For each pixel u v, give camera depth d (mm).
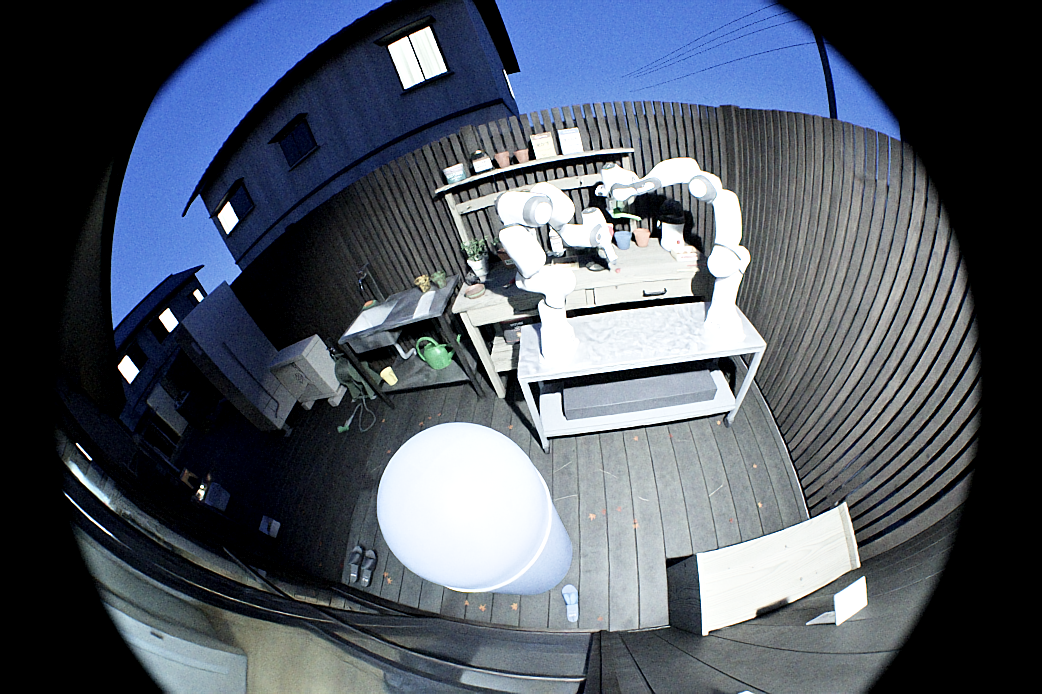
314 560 1498
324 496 1889
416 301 1799
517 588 774
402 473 566
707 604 603
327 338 2410
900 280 250
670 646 503
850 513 549
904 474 270
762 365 1406
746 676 168
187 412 3487
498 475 581
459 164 1251
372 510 1714
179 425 4621
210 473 2684
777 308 1138
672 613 859
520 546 566
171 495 839
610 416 1499
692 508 1216
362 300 2156
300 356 2184
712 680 206
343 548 1540
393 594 1278
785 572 538
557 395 1698
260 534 1733
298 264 1847
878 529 344
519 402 2035
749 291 1406
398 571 1378
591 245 1051
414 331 2398
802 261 814
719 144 1005
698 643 454
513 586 719
